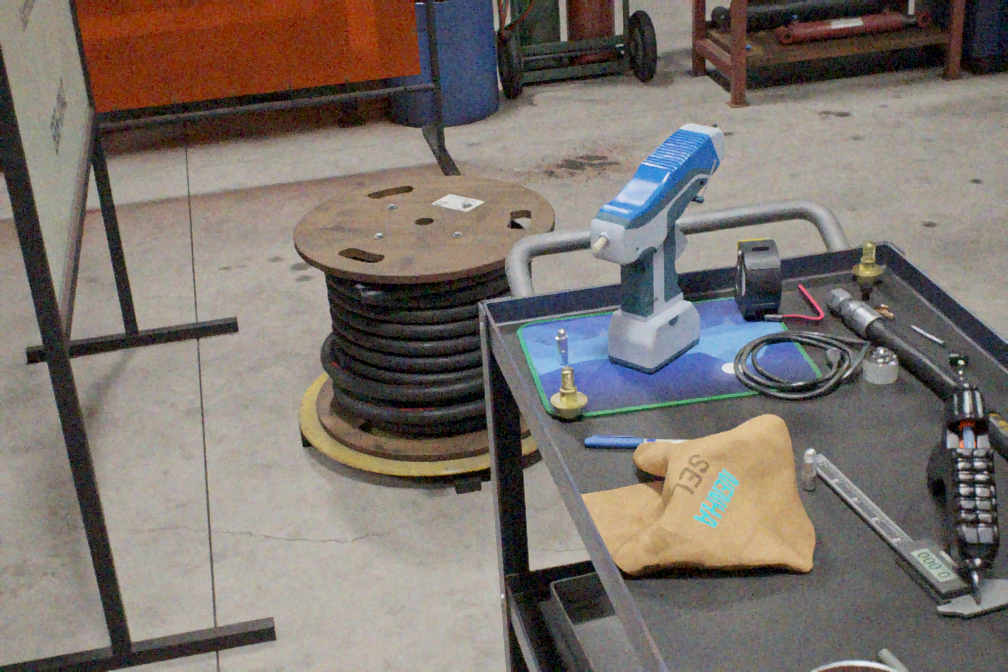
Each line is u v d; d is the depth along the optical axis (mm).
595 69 5188
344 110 4888
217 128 4974
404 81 4789
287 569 2614
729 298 1541
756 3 5016
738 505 1117
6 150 1988
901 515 1166
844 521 1163
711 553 1094
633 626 1040
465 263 2669
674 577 1110
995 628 1033
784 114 4740
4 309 3719
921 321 1472
